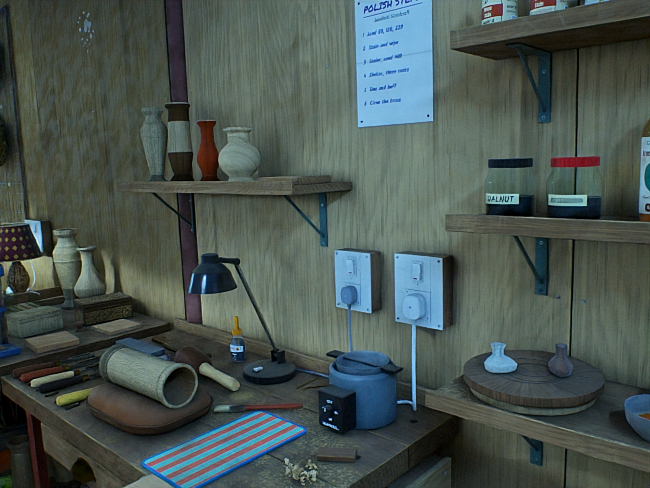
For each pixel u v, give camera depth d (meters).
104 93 2.202
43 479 1.683
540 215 1.058
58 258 2.247
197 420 1.300
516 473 1.216
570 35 0.908
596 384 0.950
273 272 1.665
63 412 1.358
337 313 1.513
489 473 1.261
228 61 1.680
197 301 1.946
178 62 1.832
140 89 2.023
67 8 2.325
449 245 1.257
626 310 1.025
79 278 2.188
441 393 1.003
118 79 2.118
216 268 1.364
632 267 1.009
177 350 1.767
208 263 1.369
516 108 1.115
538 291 1.129
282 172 1.585
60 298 2.390
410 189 1.307
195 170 1.860
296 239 1.582
